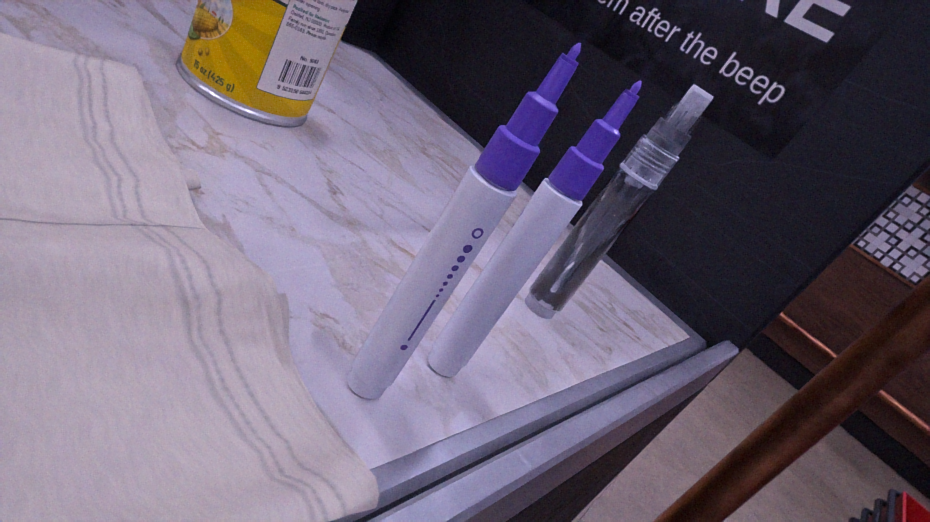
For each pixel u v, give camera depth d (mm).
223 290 158
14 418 115
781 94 386
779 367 2561
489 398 218
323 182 295
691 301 425
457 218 153
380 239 277
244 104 307
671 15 430
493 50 533
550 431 206
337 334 202
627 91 169
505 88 526
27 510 103
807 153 378
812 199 376
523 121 142
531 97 141
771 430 548
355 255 253
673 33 430
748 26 398
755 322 399
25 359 125
